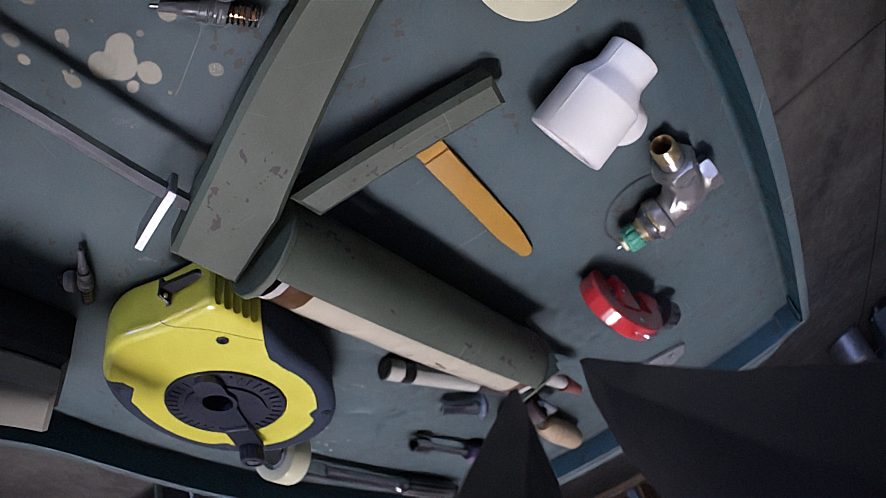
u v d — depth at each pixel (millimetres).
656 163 307
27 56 157
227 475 464
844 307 3460
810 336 3584
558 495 78
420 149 230
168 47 184
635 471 4697
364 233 295
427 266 330
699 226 387
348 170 222
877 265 3116
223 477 458
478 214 304
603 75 227
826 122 1662
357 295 248
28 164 190
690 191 308
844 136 1767
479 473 64
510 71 245
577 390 451
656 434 67
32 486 2037
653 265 406
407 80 234
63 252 233
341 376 394
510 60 241
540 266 363
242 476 479
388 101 239
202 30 185
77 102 182
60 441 324
